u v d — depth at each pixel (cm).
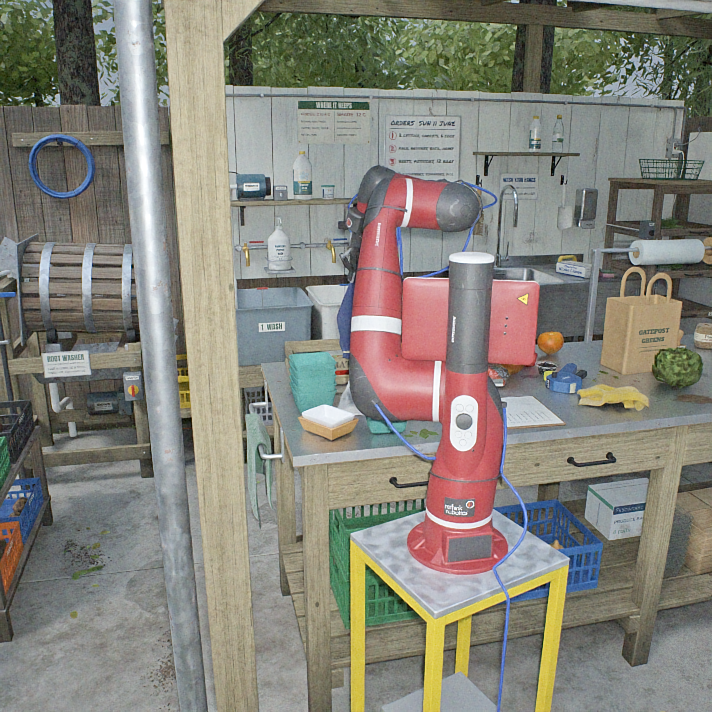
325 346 227.0
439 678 126.3
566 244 426.3
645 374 219.8
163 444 124.2
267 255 385.1
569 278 381.5
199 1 103.5
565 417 184.1
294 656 219.3
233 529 130.6
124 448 330.8
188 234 113.2
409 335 132.1
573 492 326.5
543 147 404.6
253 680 141.9
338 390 205.3
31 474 327.0
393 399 136.3
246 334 339.5
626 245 423.3
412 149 386.0
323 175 379.8
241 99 358.5
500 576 131.3
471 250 412.8
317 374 182.7
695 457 193.0
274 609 242.5
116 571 264.0
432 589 127.5
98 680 207.5
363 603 150.6
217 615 135.3
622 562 231.6
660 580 204.5
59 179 356.7
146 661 216.1
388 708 157.3
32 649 220.2
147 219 112.5
